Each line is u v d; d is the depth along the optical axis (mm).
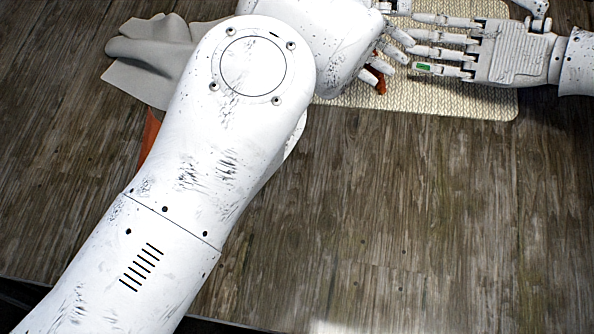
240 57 328
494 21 592
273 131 322
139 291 296
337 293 545
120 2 758
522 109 649
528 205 587
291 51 332
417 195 597
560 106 650
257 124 318
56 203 604
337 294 545
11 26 742
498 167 611
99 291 292
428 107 651
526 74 573
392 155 623
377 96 661
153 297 300
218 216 324
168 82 682
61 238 583
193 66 326
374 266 558
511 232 572
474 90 661
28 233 587
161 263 303
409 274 553
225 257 567
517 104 649
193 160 316
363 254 565
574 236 568
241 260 565
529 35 570
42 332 286
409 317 531
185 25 710
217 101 319
